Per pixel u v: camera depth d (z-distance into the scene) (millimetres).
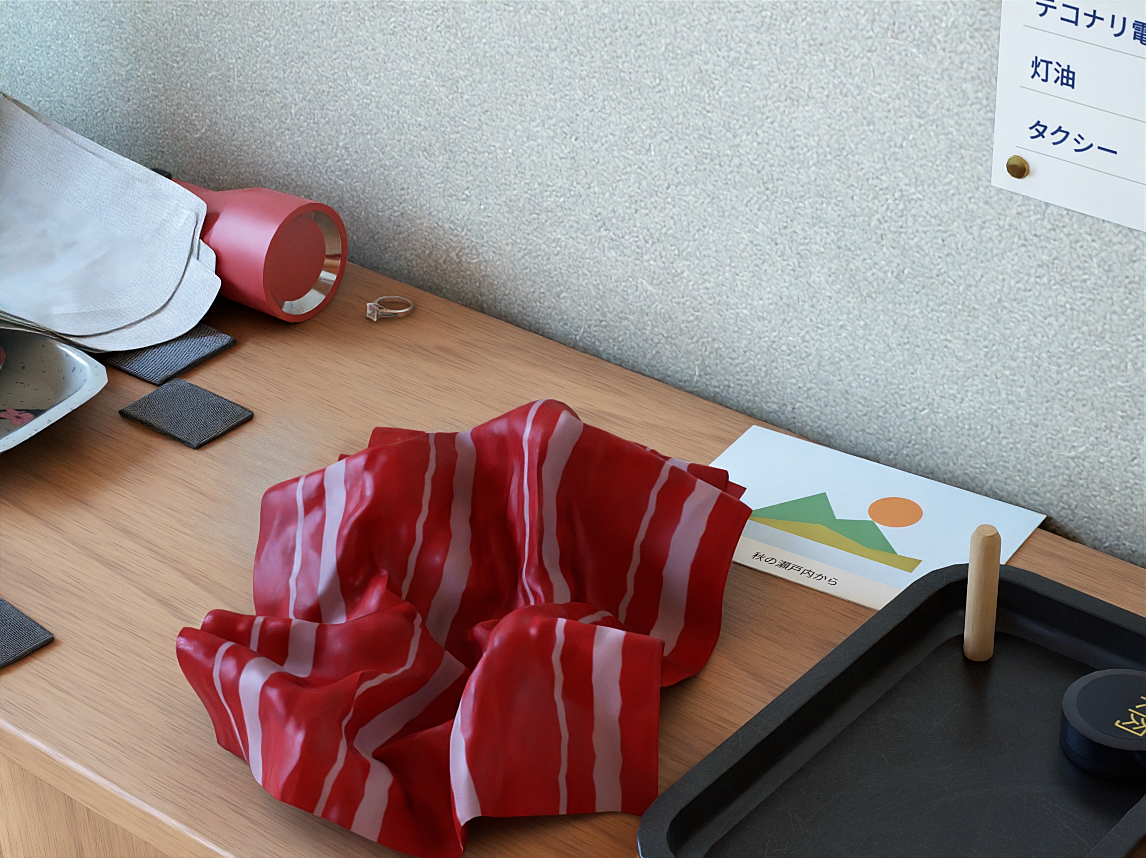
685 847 927
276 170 1364
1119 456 1077
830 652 999
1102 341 1057
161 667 1042
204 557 1109
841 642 1005
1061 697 1001
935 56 1049
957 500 1126
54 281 1316
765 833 938
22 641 1055
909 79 1063
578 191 1221
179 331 1267
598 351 1261
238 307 1300
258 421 1204
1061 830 935
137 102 1419
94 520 1137
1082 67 1003
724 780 941
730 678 1024
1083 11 991
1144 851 928
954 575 1040
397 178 1303
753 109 1126
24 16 1453
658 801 926
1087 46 997
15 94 1493
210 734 1004
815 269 1143
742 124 1134
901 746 978
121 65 1413
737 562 1092
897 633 1016
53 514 1142
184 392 1222
